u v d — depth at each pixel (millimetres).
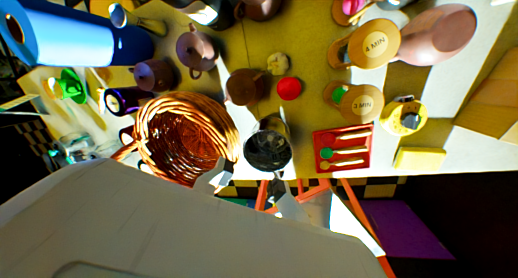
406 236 1007
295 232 81
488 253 687
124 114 372
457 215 847
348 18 265
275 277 57
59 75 515
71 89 473
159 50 386
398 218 1142
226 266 53
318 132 365
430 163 326
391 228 1085
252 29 320
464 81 266
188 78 401
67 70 475
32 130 2560
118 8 260
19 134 2761
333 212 477
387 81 300
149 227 51
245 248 62
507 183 612
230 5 289
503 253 627
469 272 747
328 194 451
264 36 321
